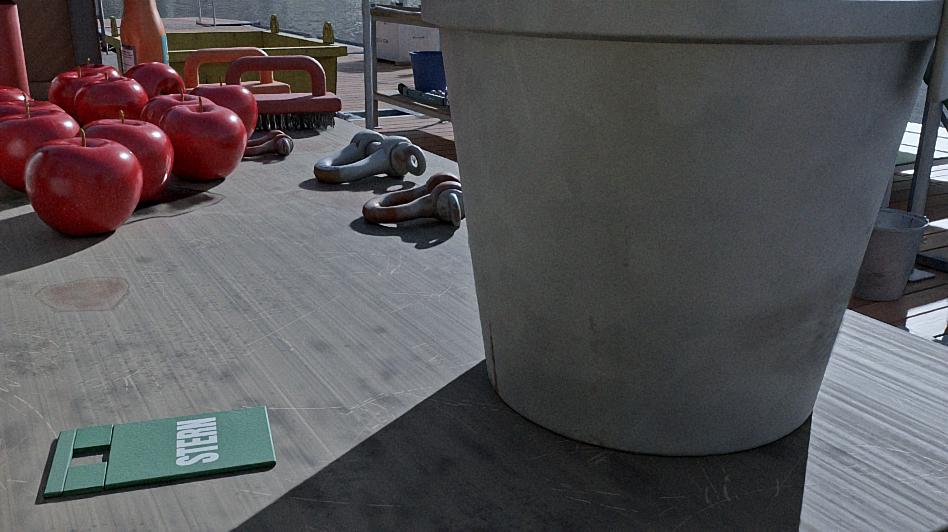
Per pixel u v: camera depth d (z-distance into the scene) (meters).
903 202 4.374
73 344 0.463
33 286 0.547
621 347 0.342
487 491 0.336
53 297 0.529
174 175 0.848
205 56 1.162
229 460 0.350
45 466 0.349
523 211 0.342
